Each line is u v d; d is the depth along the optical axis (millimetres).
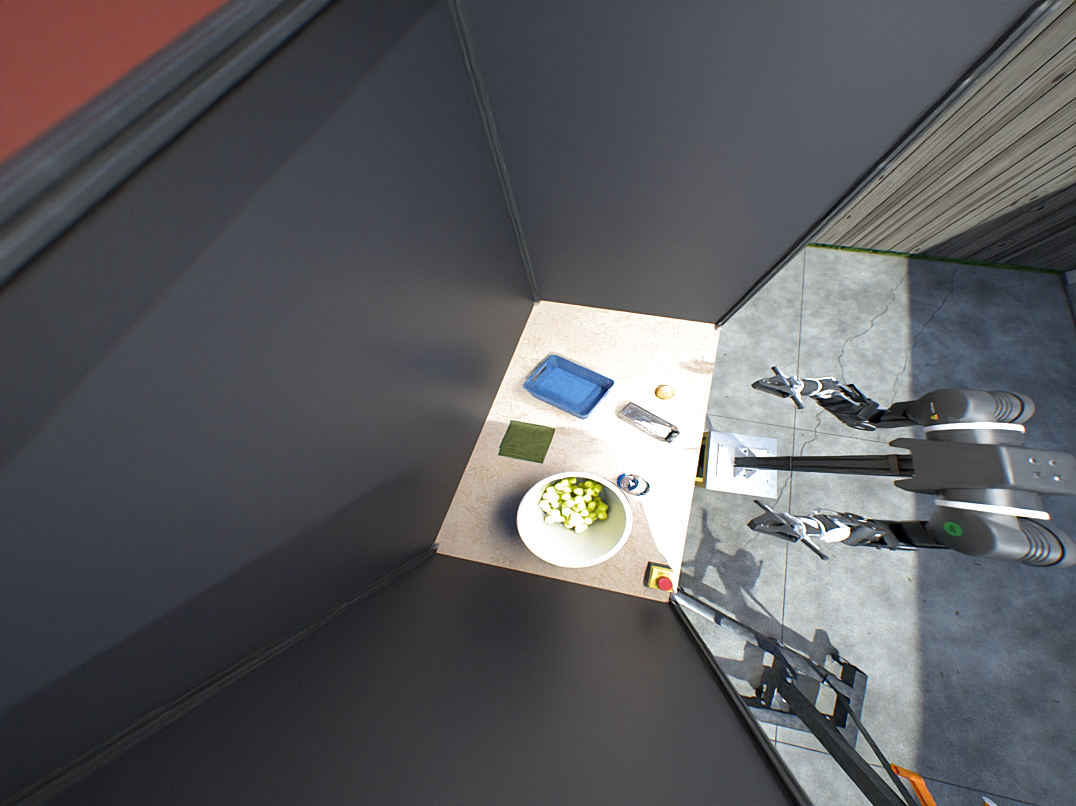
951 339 1809
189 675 301
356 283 356
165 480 241
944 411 477
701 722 394
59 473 191
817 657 1300
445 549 800
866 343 1814
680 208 602
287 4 222
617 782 300
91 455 201
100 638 230
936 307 1888
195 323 232
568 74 423
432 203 439
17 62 232
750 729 386
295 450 342
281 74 239
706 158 501
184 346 229
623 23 365
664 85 417
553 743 329
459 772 284
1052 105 1202
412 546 687
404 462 560
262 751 272
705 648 551
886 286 1951
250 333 268
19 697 201
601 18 364
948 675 1269
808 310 1903
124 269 192
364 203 337
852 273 1993
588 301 1017
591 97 445
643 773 314
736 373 1767
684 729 378
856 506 1503
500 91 459
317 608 448
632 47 385
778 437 1632
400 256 409
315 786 253
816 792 1158
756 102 417
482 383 811
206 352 243
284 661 372
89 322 185
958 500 435
